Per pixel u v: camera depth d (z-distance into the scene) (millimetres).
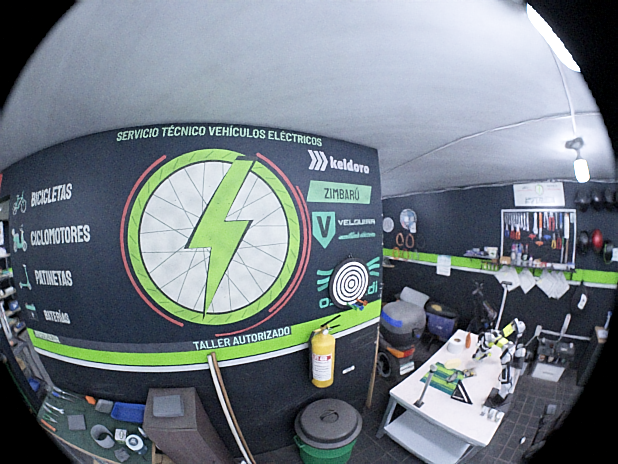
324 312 1105
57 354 359
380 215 1270
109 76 278
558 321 709
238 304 895
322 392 1138
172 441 424
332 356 962
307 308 1056
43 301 370
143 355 672
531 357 953
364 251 1216
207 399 805
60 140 395
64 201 478
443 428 563
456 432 462
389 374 1689
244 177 890
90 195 561
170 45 288
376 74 503
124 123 577
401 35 301
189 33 271
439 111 655
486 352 847
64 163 452
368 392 1440
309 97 676
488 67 272
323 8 251
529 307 1222
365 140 1111
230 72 481
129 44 208
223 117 773
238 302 895
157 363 703
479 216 2029
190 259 797
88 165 538
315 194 1052
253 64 460
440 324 2017
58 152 414
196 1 173
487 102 455
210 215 831
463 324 2185
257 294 934
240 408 887
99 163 569
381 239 1281
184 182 773
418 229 3057
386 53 391
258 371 939
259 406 940
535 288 1182
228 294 874
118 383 570
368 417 1303
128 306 660
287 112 792
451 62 338
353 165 1161
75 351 455
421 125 827
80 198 531
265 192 936
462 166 1395
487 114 537
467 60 295
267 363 962
